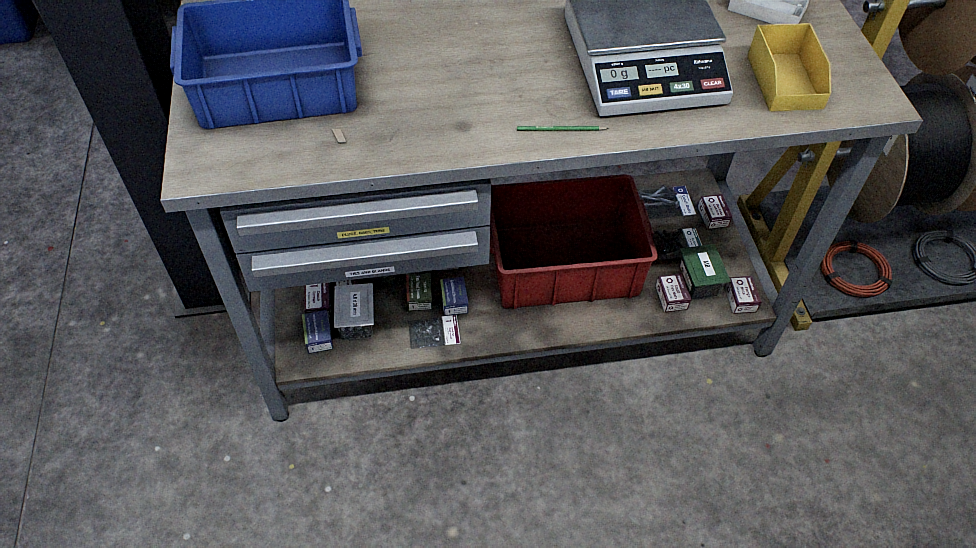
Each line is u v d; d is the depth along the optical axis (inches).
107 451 82.74
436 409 86.04
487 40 66.47
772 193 102.65
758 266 88.88
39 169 105.91
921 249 96.47
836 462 83.08
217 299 92.16
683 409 86.43
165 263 86.04
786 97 60.80
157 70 78.30
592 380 88.37
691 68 61.17
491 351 81.15
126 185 76.62
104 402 86.03
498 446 83.62
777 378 88.83
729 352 90.72
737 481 81.72
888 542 78.26
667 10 63.56
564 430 84.79
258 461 82.31
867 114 61.75
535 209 88.48
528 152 58.88
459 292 83.22
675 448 83.75
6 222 100.52
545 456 83.03
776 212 100.76
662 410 86.33
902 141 77.82
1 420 84.64
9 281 95.21
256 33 63.55
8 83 115.76
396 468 82.05
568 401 86.81
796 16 66.79
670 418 85.78
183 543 77.30
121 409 85.57
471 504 79.93
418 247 63.78
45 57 119.25
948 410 86.79
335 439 83.85
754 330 92.51
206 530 78.06
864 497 80.91
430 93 62.53
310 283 66.81
